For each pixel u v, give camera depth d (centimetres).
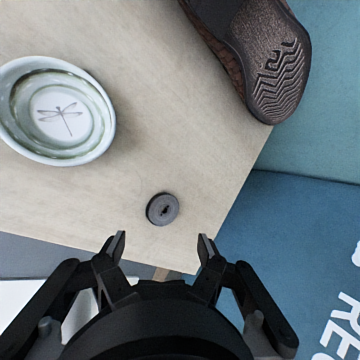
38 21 15.0
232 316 65.9
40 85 15.1
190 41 22.7
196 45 23.3
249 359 6.8
